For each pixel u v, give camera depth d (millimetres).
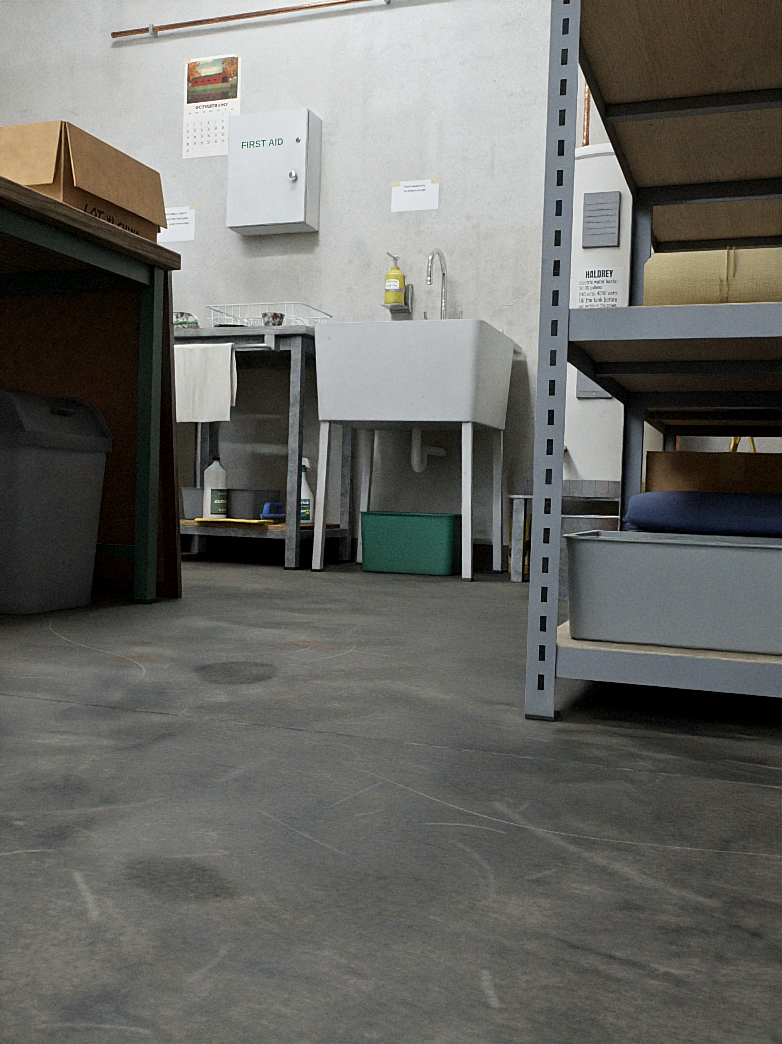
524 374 3945
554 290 1287
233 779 995
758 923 693
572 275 3402
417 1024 546
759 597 1262
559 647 1297
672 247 2569
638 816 920
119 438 2601
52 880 727
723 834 877
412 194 4084
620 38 1452
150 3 4480
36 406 2215
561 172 1281
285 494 4305
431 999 573
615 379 1945
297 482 3642
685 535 1554
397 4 4090
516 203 3942
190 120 4422
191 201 4430
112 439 2411
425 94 4058
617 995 585
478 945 644
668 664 1251
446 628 2183
